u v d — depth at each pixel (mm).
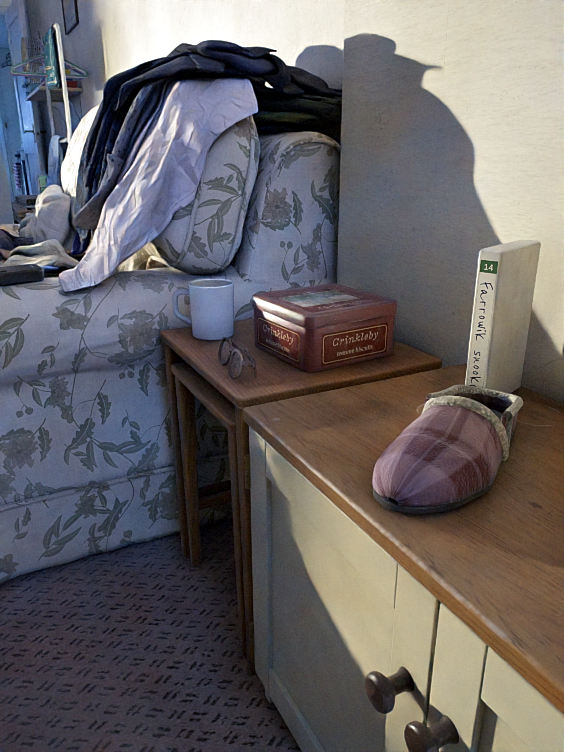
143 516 1275
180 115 1076
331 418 734
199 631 1070
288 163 1178
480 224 886
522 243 735
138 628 1077
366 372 893
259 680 970
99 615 1108
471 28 843
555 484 585
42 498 1158
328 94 1218
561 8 718
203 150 1063
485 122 847
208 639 1052
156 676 977
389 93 1021
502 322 721
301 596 722
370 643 587
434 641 482
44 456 1145
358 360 930
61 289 1080
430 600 473
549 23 735
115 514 1244
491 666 421
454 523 523
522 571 462
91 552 1246
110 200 1140
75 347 1072
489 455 560
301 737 777
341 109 1213
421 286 1027
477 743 458
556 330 796
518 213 821
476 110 858
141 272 1184
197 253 1130
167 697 939
